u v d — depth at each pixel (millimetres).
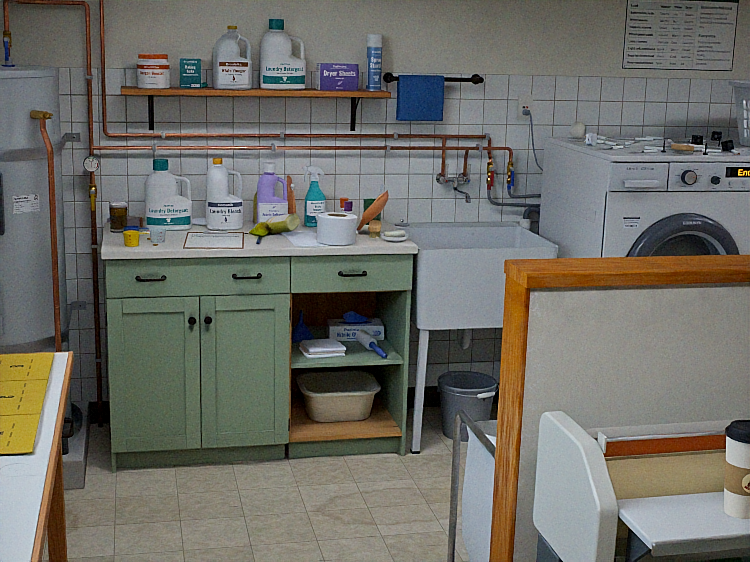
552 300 2280
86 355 4682
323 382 4758
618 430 2180
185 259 4089
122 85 4452
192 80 4396
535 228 4992
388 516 3939
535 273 2248
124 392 4159
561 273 2259
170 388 4204
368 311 4901
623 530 2049
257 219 4517
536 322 2284
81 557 3571
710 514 1960
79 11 4348
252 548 3670
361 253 4212
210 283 4132
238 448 4381
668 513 1960
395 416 4574
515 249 4368
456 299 4376
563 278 2261
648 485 2046
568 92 4873
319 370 4916
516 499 2369
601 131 4951
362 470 4339
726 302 2372
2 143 3805
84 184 4512
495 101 4810
